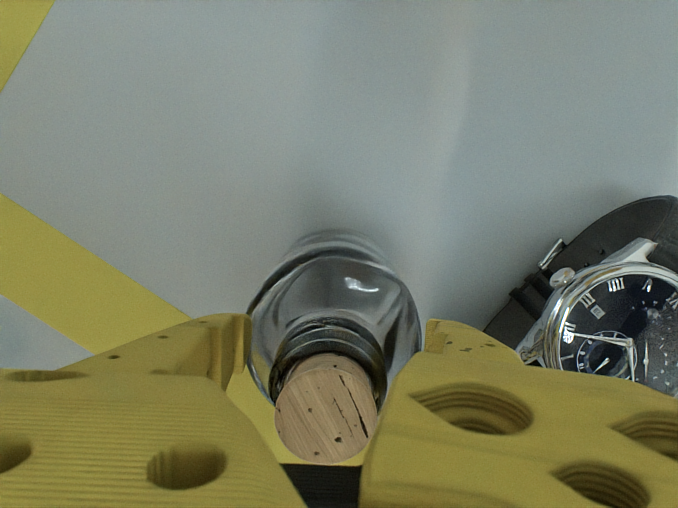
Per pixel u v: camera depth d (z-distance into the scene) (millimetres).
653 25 162
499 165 168
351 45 164
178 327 83
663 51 162
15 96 168
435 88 165
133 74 167
